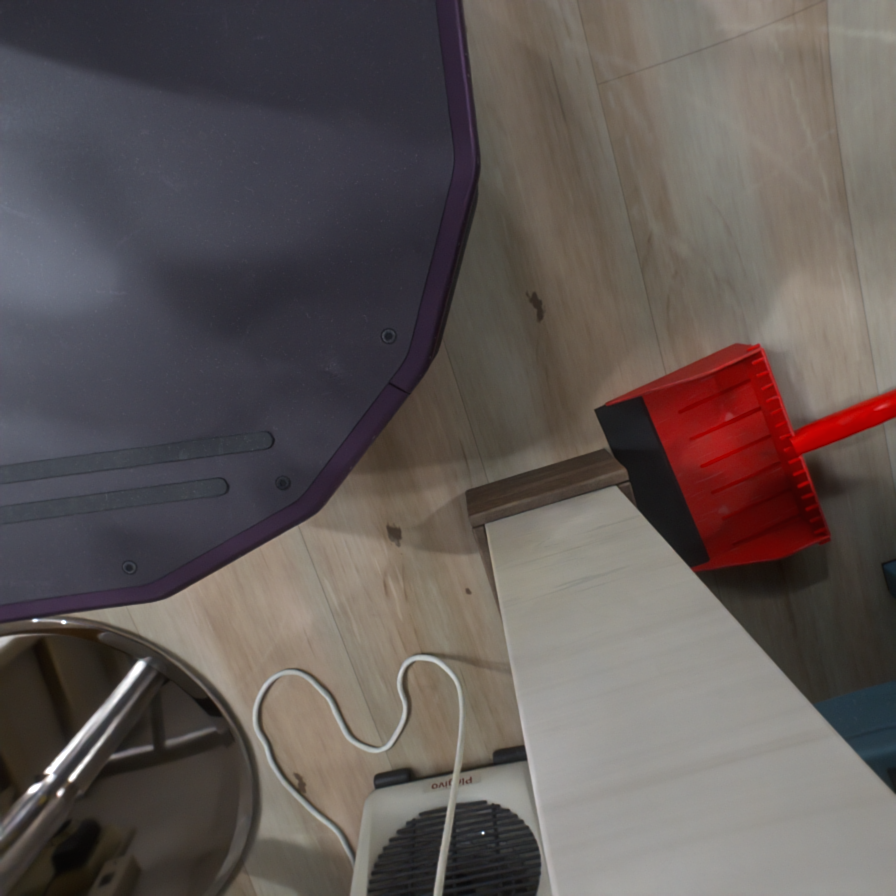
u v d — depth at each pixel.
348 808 0.692
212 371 0.326
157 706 0.645
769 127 0.552
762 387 0.554
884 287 0.585
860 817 0.212
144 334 0.321
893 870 0.198
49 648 0.629
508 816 0.602
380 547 0.628
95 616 0.635
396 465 0.610
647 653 0.318
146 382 0.327
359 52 0.296
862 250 0.577
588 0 0.528
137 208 0.308
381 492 0.615
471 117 0.305
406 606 0.642
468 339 0.585
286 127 0.302
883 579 0.649
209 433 0.333
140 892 0.690
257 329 0.322
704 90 0.545
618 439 0.608
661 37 0.535
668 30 0.534
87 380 0.326
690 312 0.585
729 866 0.207
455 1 0.294
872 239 0.575
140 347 0.323
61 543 0.344
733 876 0.204
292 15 0.292
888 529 0.637
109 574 0.349
